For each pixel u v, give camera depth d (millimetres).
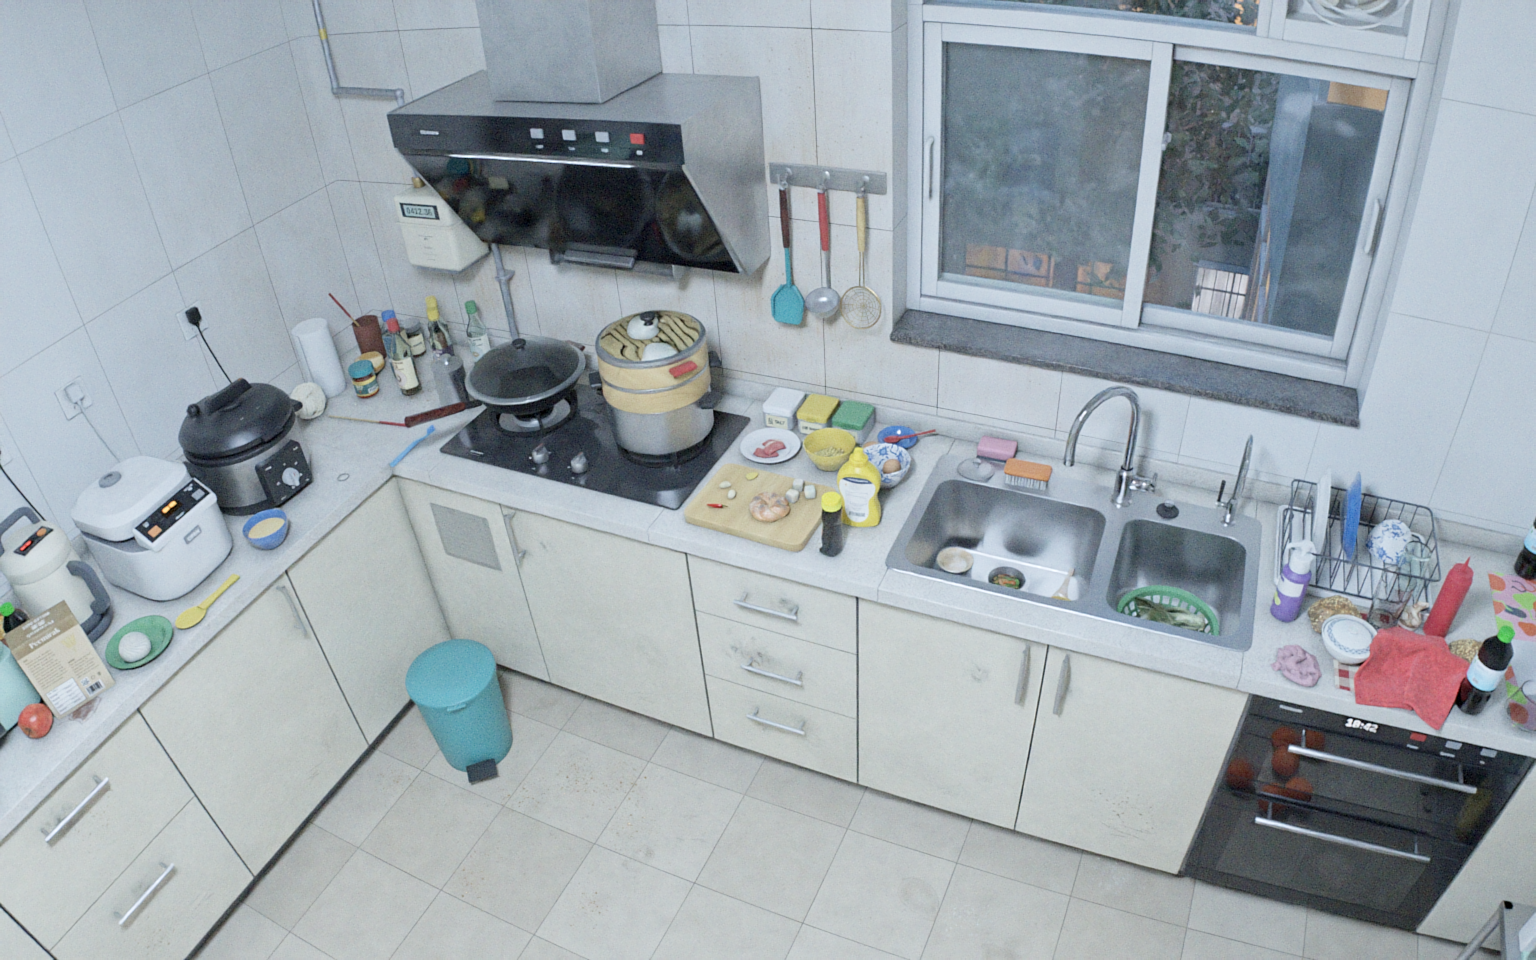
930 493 2327
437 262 2692
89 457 2318
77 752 1820
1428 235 1748
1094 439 2353
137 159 2261
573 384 2571
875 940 2306
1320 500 1947
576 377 2565
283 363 2877
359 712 2675
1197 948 2199
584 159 2163
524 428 2644
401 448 2625
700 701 2636
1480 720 1659
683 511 2333
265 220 2693
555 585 2609
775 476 2380
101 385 2313
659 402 2326
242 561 2277
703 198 2064
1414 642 1744
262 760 2357
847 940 2311
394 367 2786
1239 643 1880
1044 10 1964
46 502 2221
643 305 2697
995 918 2326
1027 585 2301
